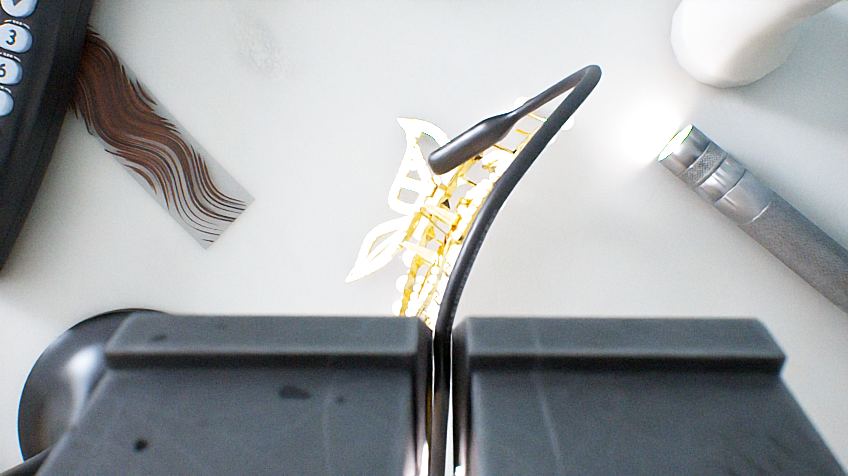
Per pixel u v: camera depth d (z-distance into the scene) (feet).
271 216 0.837
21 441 0.841
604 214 0.819
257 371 0.167
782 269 0.813
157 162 0.833
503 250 0.826
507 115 0.690
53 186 0.847
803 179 0.807
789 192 0.809
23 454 0.842
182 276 0.845
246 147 0.834
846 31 0.798
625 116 0.813
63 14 0.761
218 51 0.831
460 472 0.231
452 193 0.775
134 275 0.847
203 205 0.840
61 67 0.781
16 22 0.742
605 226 0.820
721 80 0.776
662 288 0.820
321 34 0.825
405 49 0.821
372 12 0.821
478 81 0.819
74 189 0.846
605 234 0.820
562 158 0.818
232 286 0.842
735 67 0.749
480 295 0.830
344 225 0.833
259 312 0.842
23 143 0.763
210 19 0.830
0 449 0.864
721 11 0.720
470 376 0.167
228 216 0.832
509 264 0.827
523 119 0.818
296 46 0.826
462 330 0.214
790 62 0.802
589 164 0.817
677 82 0.809
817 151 0.805
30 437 0.837
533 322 0.174
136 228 0.845
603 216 0.819
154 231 0.844
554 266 0.824
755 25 0.683
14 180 0.771
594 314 0.825
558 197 0.821
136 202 0.843
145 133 0.832
